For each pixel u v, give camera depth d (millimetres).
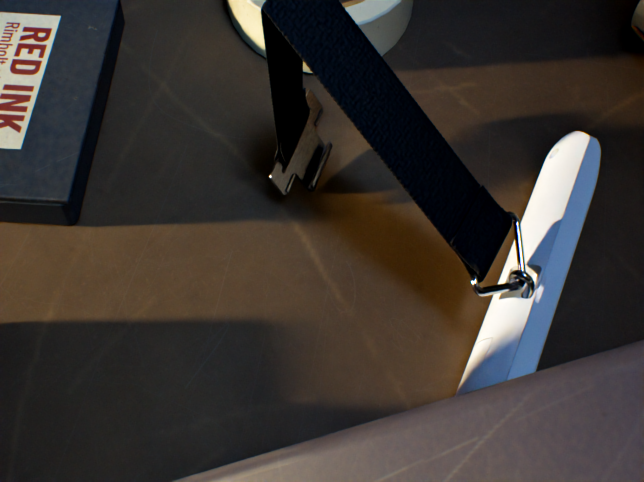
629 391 87
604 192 314
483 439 93
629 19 370
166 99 332
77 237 293
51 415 255
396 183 312
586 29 365
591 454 86
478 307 283
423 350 273
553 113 336
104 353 268
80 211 299
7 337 270
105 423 255
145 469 247
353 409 260
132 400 259
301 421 258
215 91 335
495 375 236
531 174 317
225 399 261
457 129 329
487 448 92
